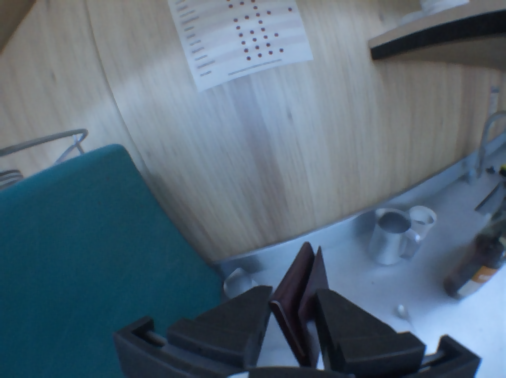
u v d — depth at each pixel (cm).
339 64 23.9
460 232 28.5
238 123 26.5
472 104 31.1
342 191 36.8
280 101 25.9
